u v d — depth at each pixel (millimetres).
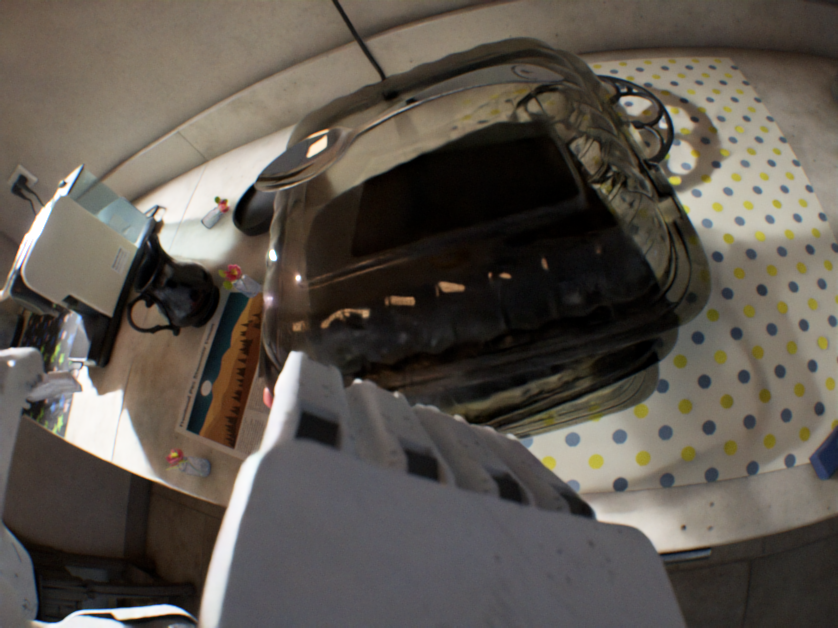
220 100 611
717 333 277
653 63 423
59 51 434
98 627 269
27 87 481
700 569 786
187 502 1492
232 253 548
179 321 463
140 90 565
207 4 432
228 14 455
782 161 303
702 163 342
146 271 454
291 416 63
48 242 470
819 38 296
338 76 553
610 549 59
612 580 53
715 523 219
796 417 220
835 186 265
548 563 51
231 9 447
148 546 1467
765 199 299
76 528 1154
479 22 455
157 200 762
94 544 1213
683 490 241
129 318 413
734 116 347
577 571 52
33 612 304
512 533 53
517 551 51
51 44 413
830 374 216
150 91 572
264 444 65
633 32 423
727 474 231
